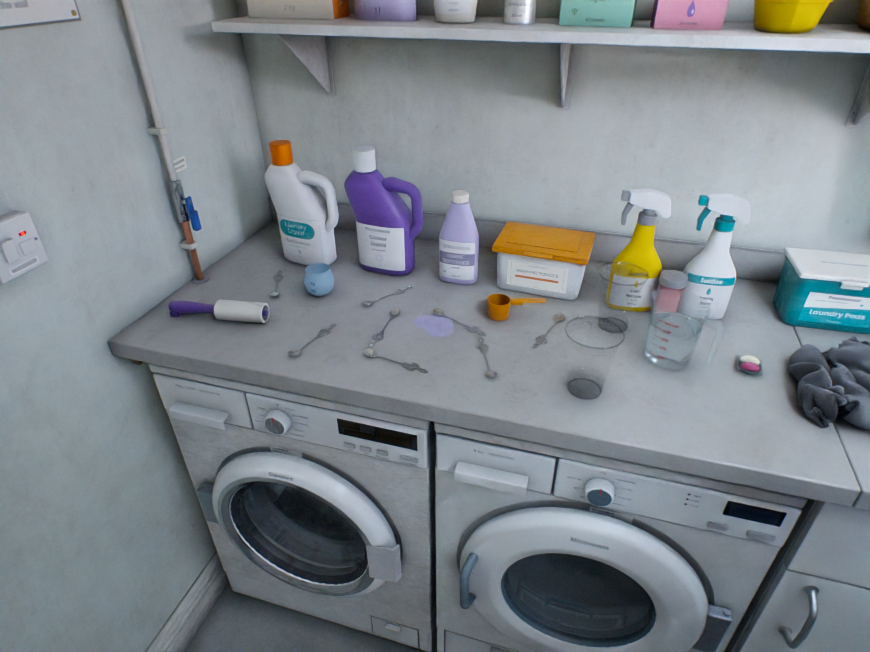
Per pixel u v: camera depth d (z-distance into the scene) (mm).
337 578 1326
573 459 942
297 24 1053
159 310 1190
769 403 935
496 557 1085
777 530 894
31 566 1015
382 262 1300
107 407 1127
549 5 1130
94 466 1118
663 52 1116
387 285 1276
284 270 1339
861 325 1089
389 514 1180
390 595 1353
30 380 957
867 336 1098
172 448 1336
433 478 1130
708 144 1180
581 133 1242
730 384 977
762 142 1149
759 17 903
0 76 834
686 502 918
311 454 1149
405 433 1024
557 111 1232
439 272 1288
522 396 952
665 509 939
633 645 1115
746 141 1157
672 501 925
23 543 992
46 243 946
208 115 1277
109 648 1237
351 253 1415
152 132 1112
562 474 965
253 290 1260
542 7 1135
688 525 944
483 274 1319
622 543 968
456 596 1272
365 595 1387
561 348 1068
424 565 1243
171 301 1159
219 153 1334
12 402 932
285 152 1245
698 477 887
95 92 991
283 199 1282
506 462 989
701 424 894
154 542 1326
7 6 827
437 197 1423
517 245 1196
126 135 1069
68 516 1076
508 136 1291
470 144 1326
